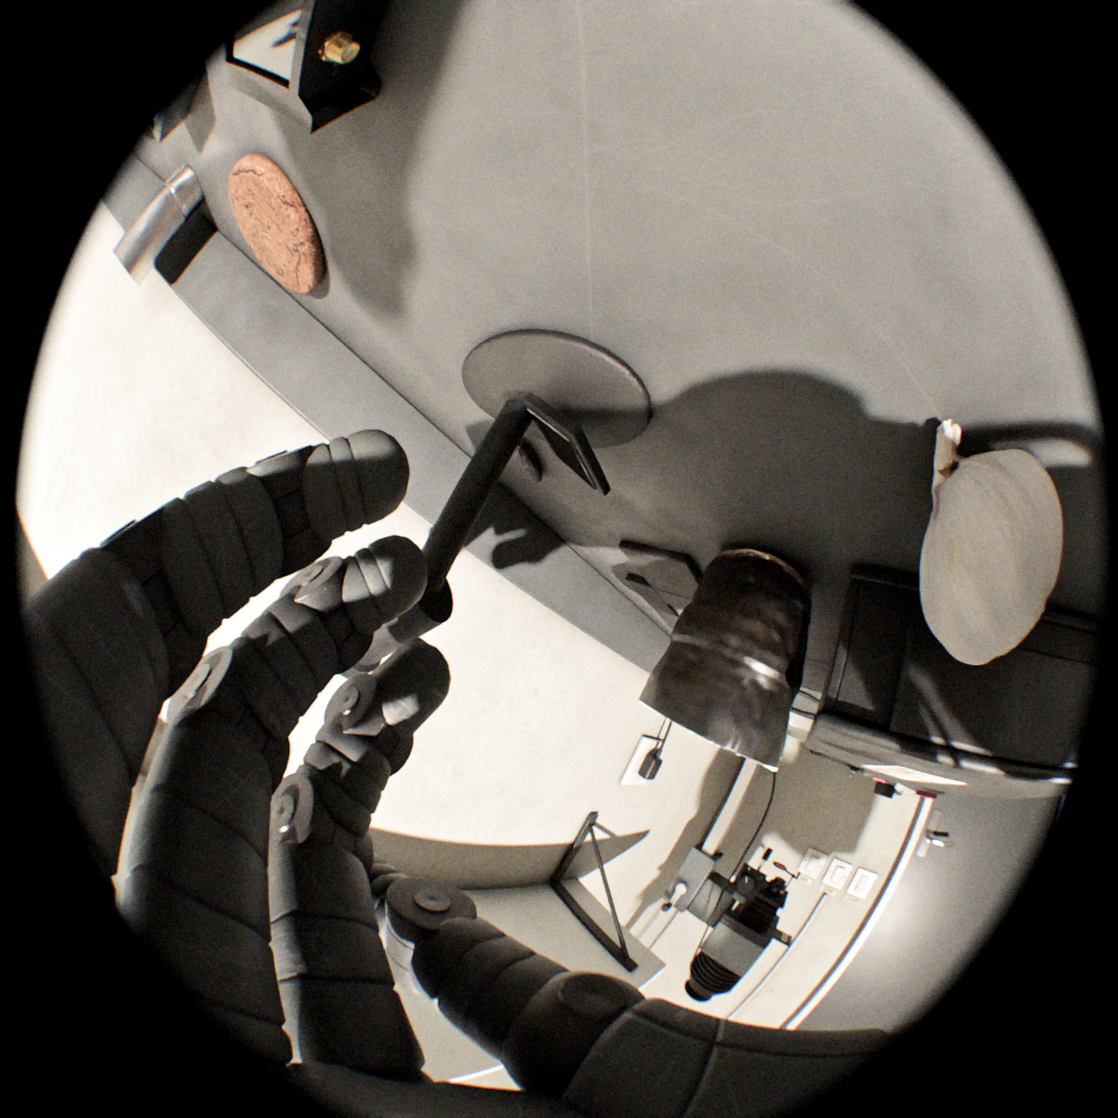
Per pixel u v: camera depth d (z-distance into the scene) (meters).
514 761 0.332
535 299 0.092
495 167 0.053
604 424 0.120
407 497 0.231
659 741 0.505
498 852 0.326
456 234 0.077
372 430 0.054
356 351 0.188
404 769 0.252
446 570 0.117
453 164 0.054
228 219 0.071
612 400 0.107
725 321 0.066
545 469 0.206
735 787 0.636
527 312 0.099
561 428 0.096
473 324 0.116
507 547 0.289
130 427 0.069
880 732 0.062
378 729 0.060
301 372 0.167
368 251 0.094
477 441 0.225
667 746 0.543
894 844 0.352
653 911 0.756
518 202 0.062
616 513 0.205
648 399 0.103
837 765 0.667
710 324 0.069
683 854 0.768
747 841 0.749
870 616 0.086
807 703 0.372
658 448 0.127
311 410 0.177
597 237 0.063
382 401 0.210
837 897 0.396
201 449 0.128
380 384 0.207
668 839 0.650
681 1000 0.452
